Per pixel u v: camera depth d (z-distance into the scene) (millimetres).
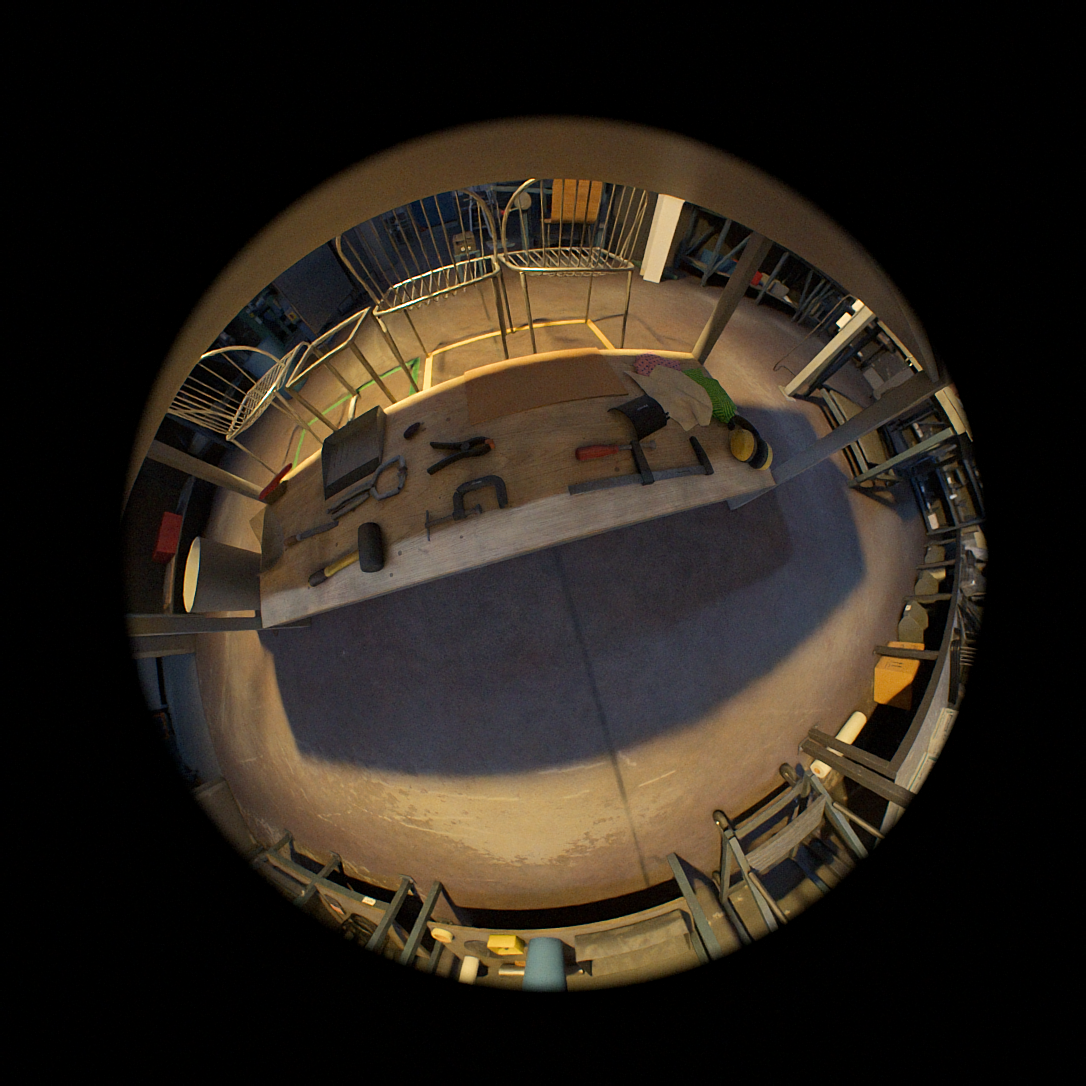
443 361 870
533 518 452
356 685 602
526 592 670
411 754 558
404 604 662
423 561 438
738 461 482
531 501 458
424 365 872
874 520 723
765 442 408
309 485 484
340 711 574
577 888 397
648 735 580
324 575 407
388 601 663
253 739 466
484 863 439
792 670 592
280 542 451
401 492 467
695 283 1239
